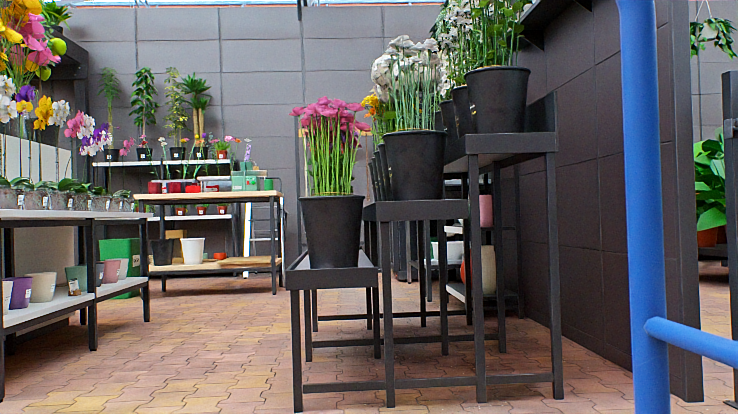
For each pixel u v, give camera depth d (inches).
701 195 203.95
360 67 323.62
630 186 21.69
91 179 298.02
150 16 317.79
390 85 105.06
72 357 129.57
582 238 121.57
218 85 319.26
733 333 84.83
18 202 109.69
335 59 322.93
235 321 168.40
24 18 154.45
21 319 104.55
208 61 319.13
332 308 186.51
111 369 117.53
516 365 110.22
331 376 106.63
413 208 88.21
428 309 178.43
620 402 87.54
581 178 121.12
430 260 194.02
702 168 227.21
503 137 89.09
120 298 228.45
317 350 127.95
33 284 120.13
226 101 319.38
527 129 102.55
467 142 88.78
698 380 86.68
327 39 322.83
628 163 21.76
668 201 89.61
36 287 120.28
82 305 129.50
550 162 89.91
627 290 103.26
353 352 124.94
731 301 85.01
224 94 319.37
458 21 107.71
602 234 112.30
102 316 186.22
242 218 319.08
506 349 123.28
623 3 21.74
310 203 91.36
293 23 321.89
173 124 302.96
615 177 106.34
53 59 159.00
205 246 317.81
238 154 319.39
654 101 21.45
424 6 325.94
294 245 320.41
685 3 87.30
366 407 88.71
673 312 89.27
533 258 152.75
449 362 113.95
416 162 91.66
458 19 108.41
